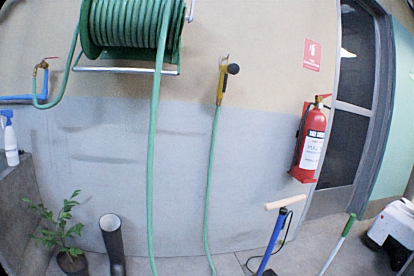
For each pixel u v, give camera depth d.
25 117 0.663
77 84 0.713
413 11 1.148
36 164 0.732
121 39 0.509
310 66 0.957
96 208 0.871
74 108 0.735
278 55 0.901
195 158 0.932
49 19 0.579
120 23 0.457
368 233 1.105
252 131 0.969
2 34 0.457
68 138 0.757
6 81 0.572
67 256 0.699
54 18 0.588
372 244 1.026
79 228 0.644
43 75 0.650
